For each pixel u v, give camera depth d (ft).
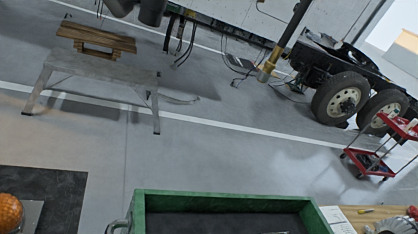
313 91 19.424
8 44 8.493
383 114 10.410
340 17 26.833
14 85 7.105
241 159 8.780
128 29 14.016
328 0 28.821
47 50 9.174
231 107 11.581
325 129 14.220
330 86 12.972
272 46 9.216
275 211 3.408
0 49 8.105
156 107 7.369
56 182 2.142
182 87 11.177
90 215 5.136
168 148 7.712
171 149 7.732
